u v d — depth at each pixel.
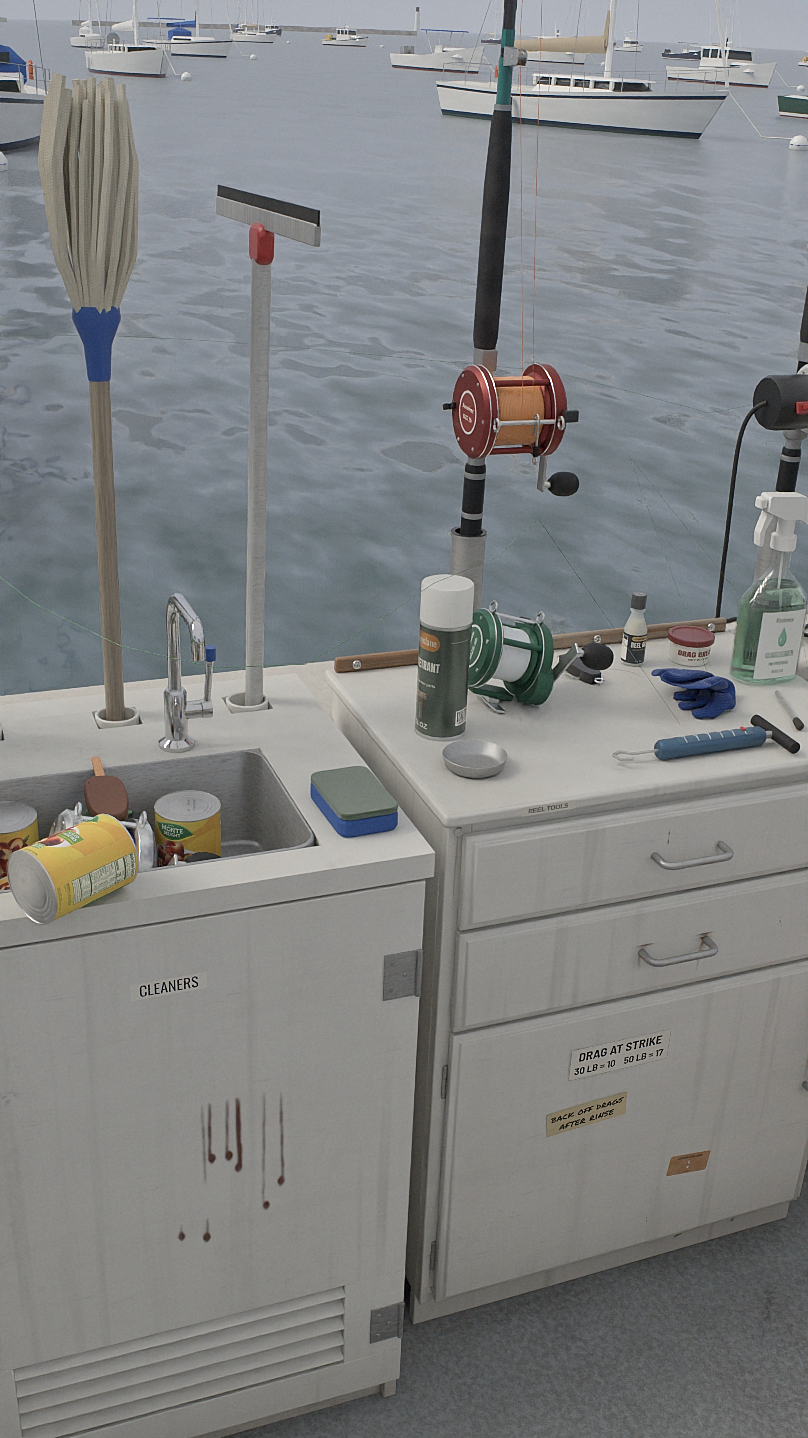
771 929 1.852
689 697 1.908
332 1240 1.671
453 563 2.067
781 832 1.785
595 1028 1.806
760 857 1.790
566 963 1.741
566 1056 1.808
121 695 1.757
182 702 1.665
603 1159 1.918
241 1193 1.587
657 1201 1.999
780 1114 2.020
